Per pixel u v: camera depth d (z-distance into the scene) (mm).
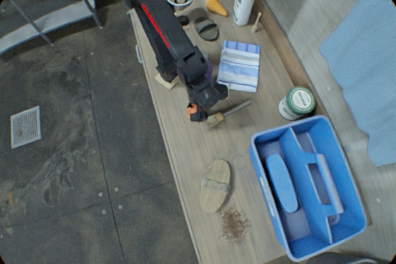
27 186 1583
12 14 1903
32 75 1880
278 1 771
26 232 1478
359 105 449
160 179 1600
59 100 1798
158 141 1684
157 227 1503
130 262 1432
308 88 743
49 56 1938
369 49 369
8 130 1723
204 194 681
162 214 1528
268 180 712
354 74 440
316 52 668
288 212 628
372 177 571
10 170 1620
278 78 842
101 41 1970
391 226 514
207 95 537
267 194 638
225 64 840
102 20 2048
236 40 896
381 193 545
